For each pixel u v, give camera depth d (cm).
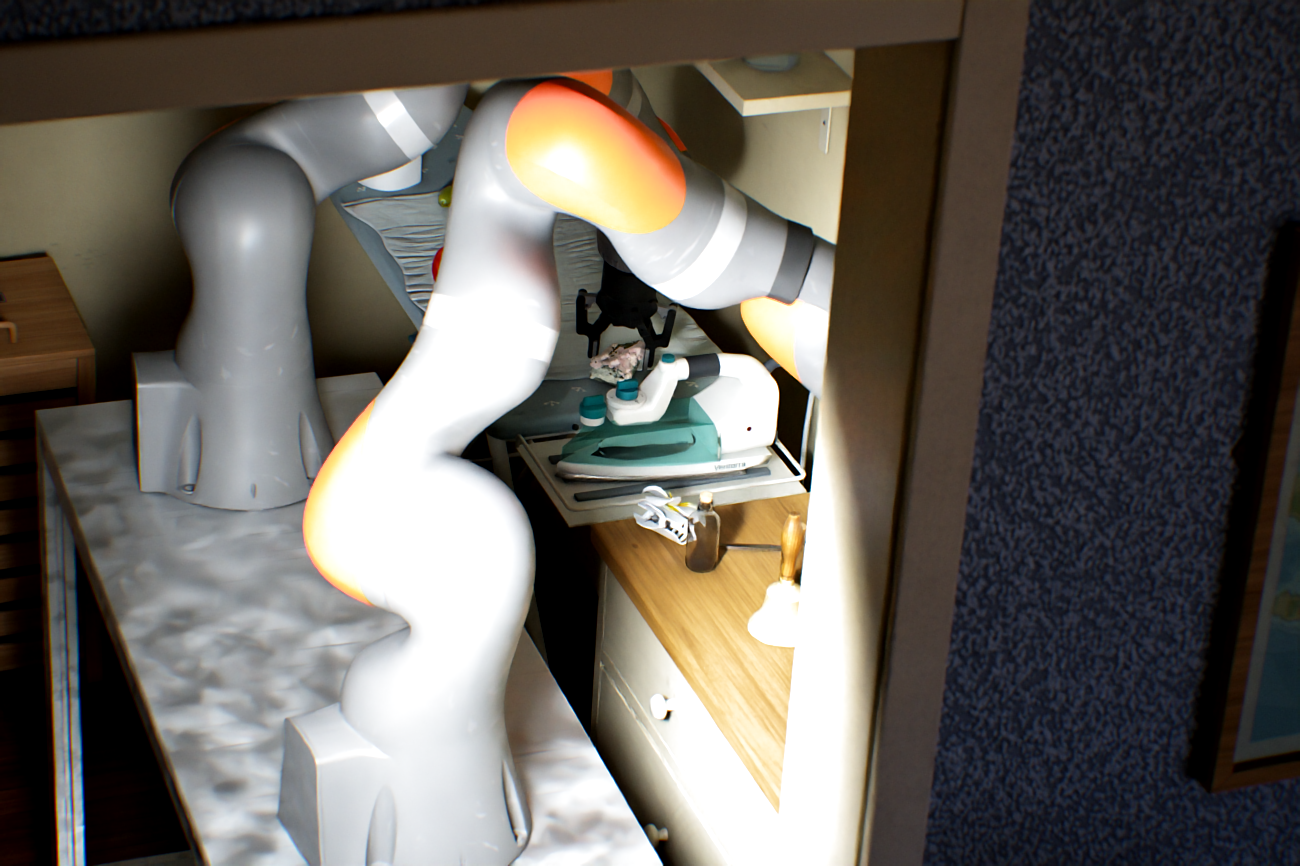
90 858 474.4
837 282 260.8
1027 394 255.1
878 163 250.4
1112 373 257.4
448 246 321.1
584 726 513.0
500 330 315.5
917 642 261.7
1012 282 249.2
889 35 232.5
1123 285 253.2
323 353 551.2
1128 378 258.3
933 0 232.5
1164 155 248.7
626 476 410.0
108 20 211.0
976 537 260.2
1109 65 242.7
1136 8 241.0
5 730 501.9
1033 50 239.4
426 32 218.6
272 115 385.2
